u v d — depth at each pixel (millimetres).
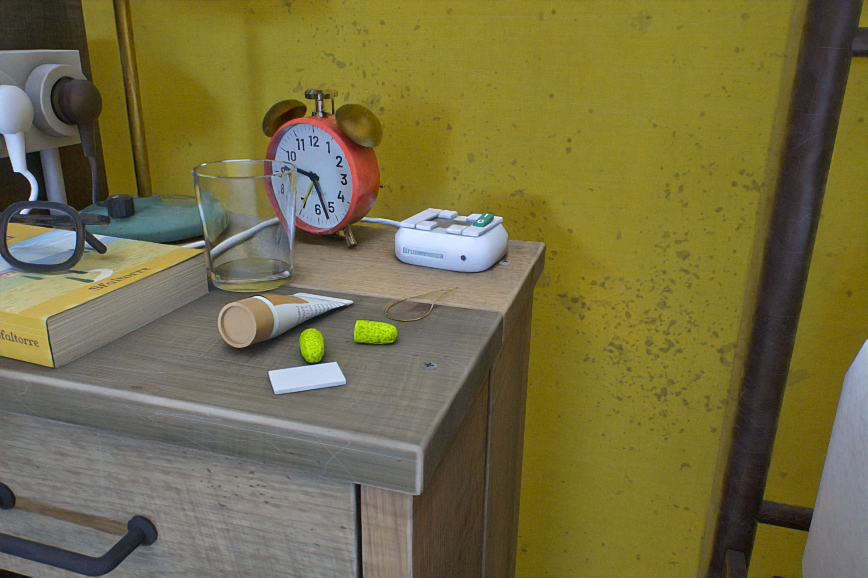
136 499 381
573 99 648
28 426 388
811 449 685
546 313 722
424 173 713
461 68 669
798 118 476
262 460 331
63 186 675
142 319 422
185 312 444
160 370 368
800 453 690
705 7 593
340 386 354
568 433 758
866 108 582
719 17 592
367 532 339
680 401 709
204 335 411
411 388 353
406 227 538
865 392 398
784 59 587
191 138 782
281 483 346
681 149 634
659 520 757
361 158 546
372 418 325
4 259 423
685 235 656
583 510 782
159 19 748
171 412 339
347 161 537
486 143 685
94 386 352
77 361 377
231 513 362
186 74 759
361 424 320
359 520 345
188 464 361
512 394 572
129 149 810
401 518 330
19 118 541
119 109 797
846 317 638
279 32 714
